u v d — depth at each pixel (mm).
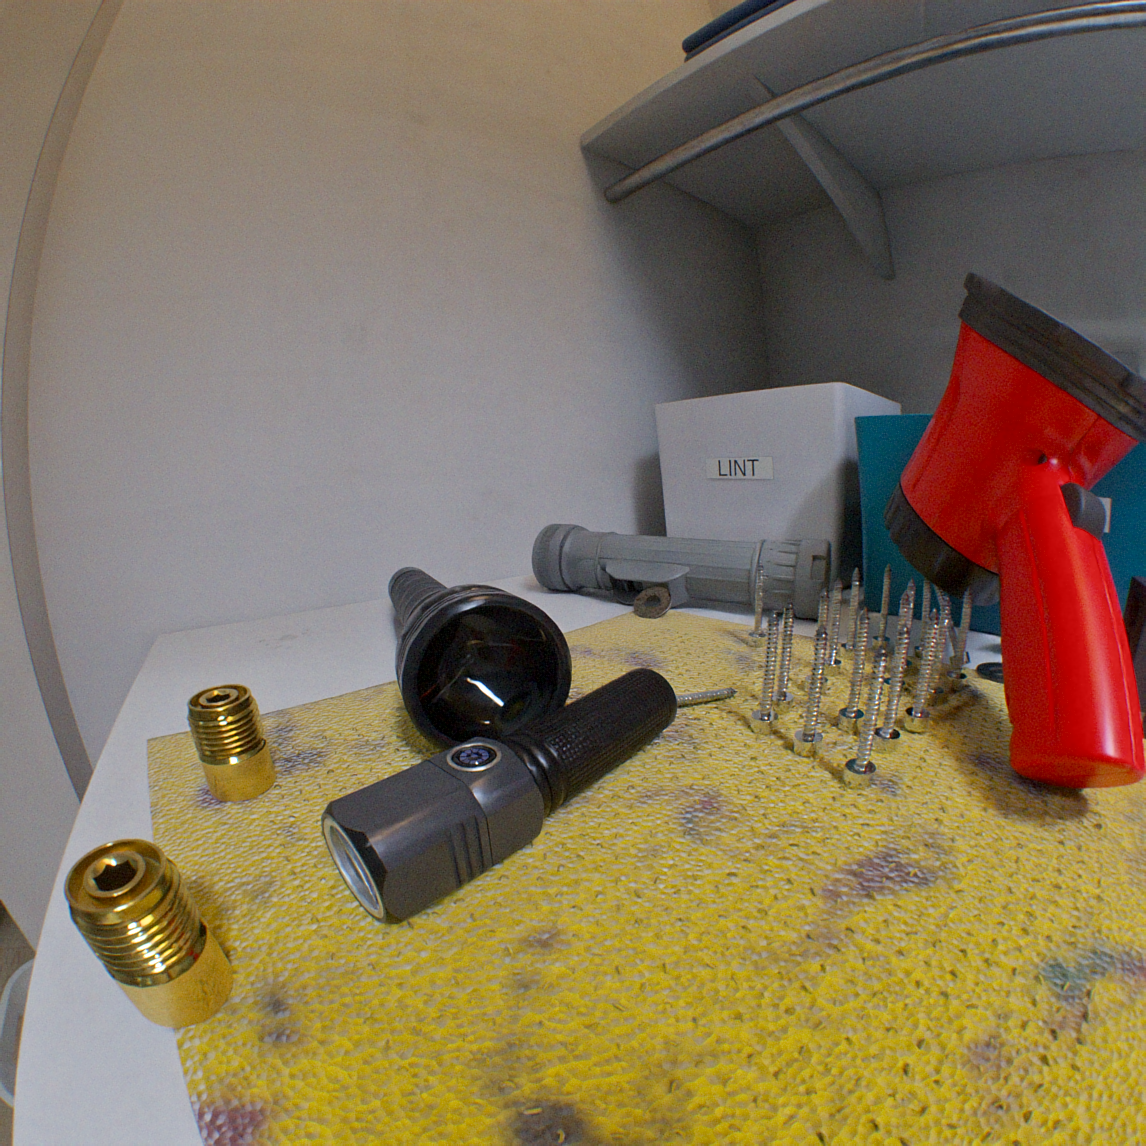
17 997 320
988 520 164
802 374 645
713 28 325
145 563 298
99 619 279
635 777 148
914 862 92
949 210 412
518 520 479
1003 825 92
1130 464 151
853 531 362
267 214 306
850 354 579
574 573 382
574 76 438
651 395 558
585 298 491
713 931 86
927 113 299
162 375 287
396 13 310
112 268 245
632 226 514
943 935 68
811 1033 57
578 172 463
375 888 82
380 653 274
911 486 204
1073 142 238
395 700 207
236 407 324
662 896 98
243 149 279
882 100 303
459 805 99
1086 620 95
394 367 392
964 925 69
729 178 509
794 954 75
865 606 308
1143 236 228
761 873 101
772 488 390
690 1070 54
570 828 125
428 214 383
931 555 196
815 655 145
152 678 224
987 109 257
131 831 106
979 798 107
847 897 87
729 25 313
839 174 405
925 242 452
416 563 426
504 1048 61
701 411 433
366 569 401
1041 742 92
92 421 261
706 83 333
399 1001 70
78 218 217
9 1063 203
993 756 125
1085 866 68
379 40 311
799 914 86
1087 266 298
